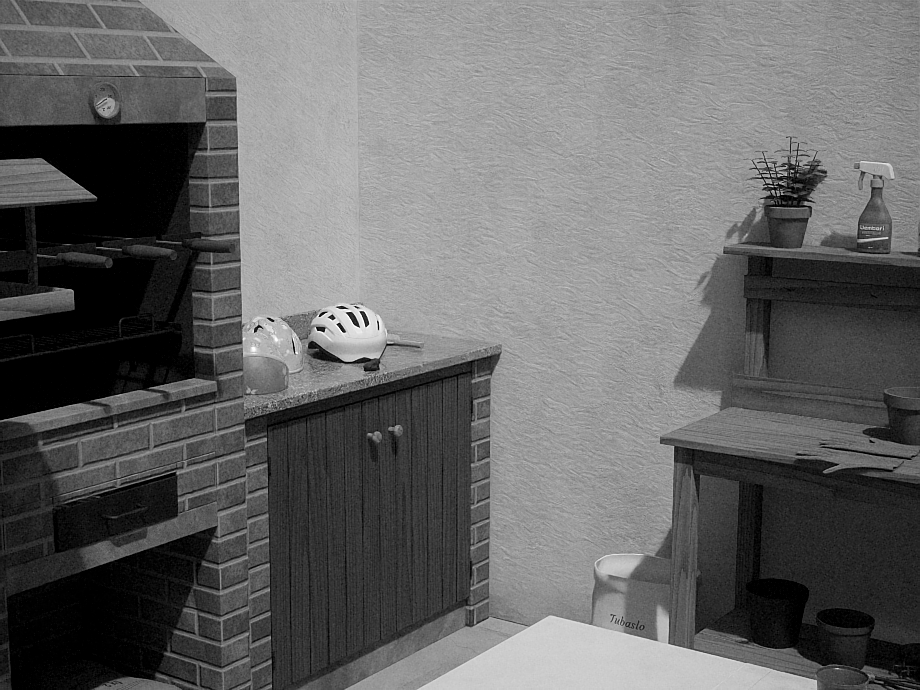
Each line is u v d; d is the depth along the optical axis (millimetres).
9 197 2231
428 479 4156
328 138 4442
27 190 2279
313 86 4360
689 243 3944
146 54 3105
